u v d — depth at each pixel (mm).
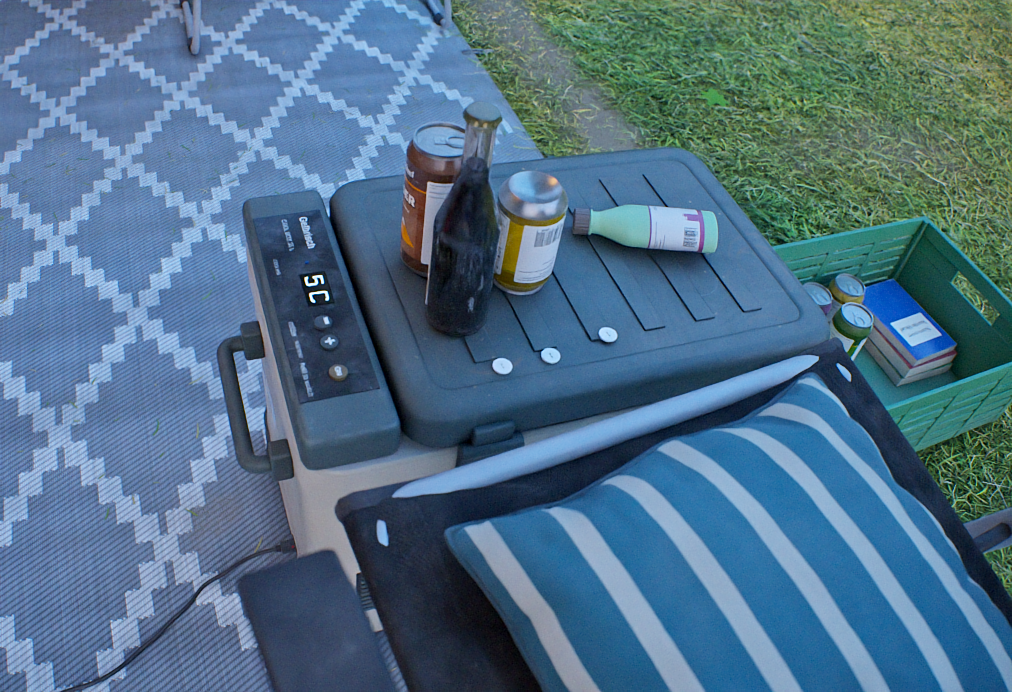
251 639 1019
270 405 1035
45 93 1742
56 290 1365
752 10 2441
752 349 843
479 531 553
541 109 1897
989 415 1383
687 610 500
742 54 2220
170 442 1195
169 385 1262
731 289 897
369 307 825
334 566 387
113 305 1356
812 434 602
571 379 785
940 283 1471
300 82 1861
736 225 976
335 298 821
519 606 523
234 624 1029
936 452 1359
